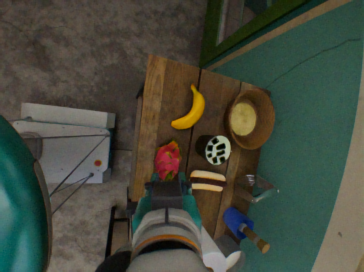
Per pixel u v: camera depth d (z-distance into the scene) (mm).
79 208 1077
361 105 323
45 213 243
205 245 265
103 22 971
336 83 377
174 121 427
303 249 407
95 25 956
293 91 496
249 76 701
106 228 1170
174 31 1154
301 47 474
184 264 95
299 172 454
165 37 1136
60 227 1043
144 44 1089
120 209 1192
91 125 902
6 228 189
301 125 462
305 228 413
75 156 837
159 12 1092
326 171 384
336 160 365
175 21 1145
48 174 849
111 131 949
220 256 259
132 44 1059
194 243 116
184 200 168
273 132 558
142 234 124
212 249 259
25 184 208
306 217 416
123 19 1012
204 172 468
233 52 838
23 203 203
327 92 397
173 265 94
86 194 1084
